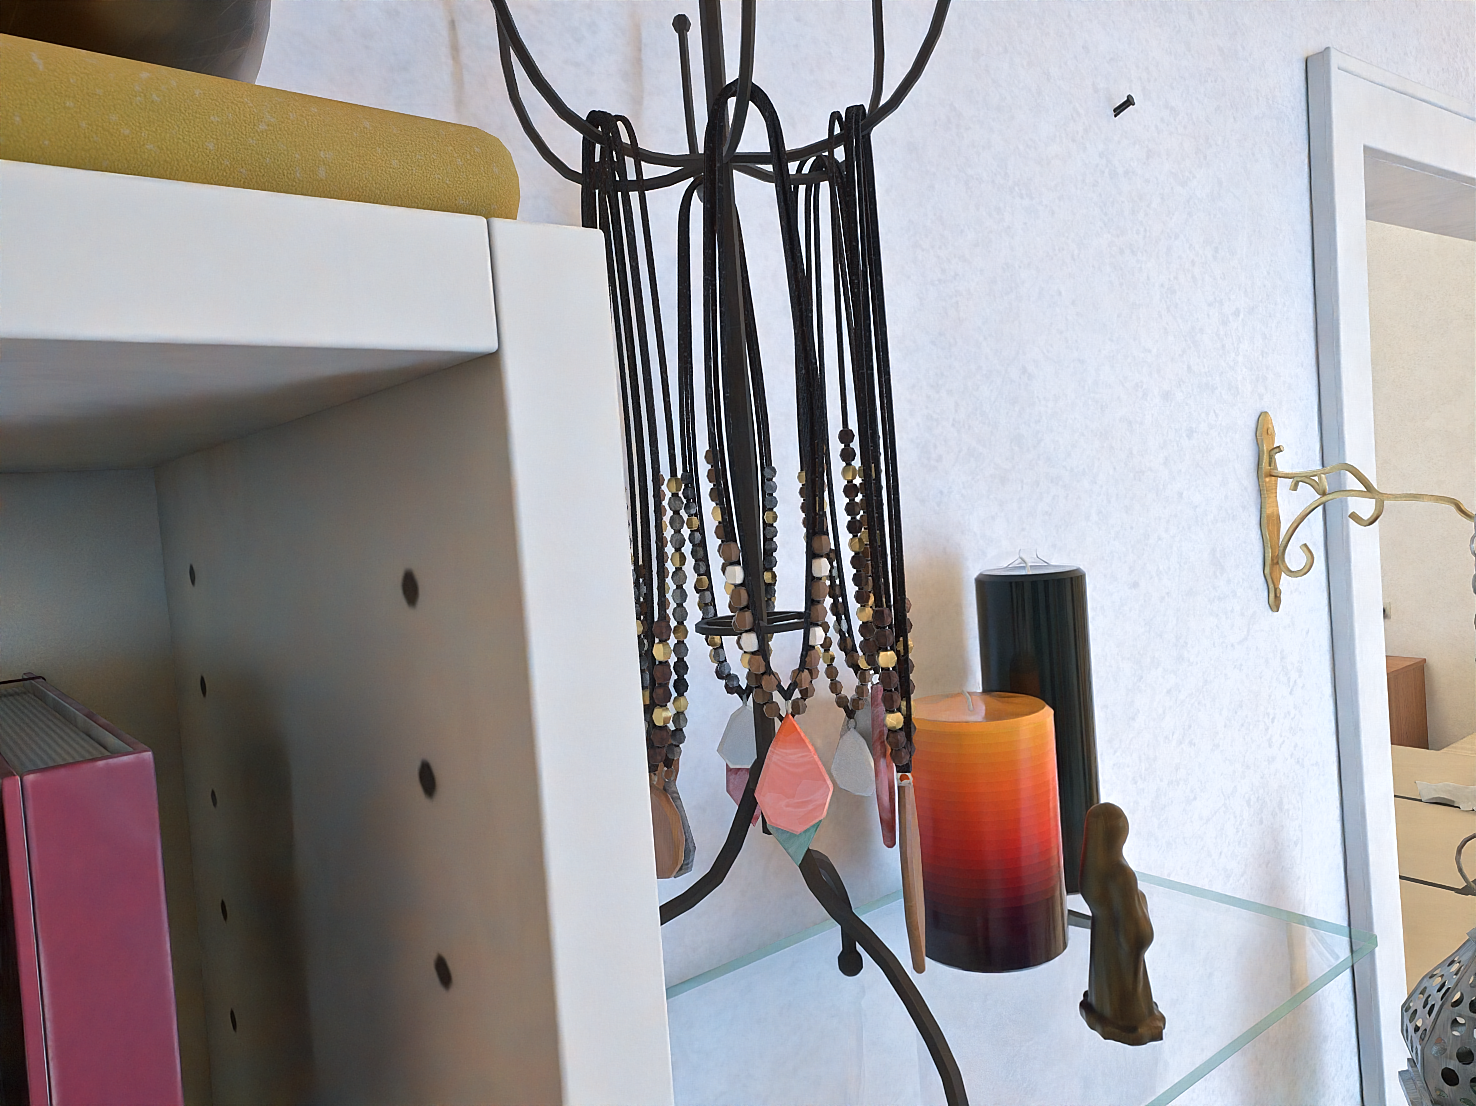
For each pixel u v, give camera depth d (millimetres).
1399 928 916
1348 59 864
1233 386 788
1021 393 634
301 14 382
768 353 513
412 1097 196
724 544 328
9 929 153
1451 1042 708
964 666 600
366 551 191
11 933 151
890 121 567
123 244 116
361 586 194
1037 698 487
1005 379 625
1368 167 963
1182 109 747
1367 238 5207
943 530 590
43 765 167
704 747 487
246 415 200
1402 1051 914
